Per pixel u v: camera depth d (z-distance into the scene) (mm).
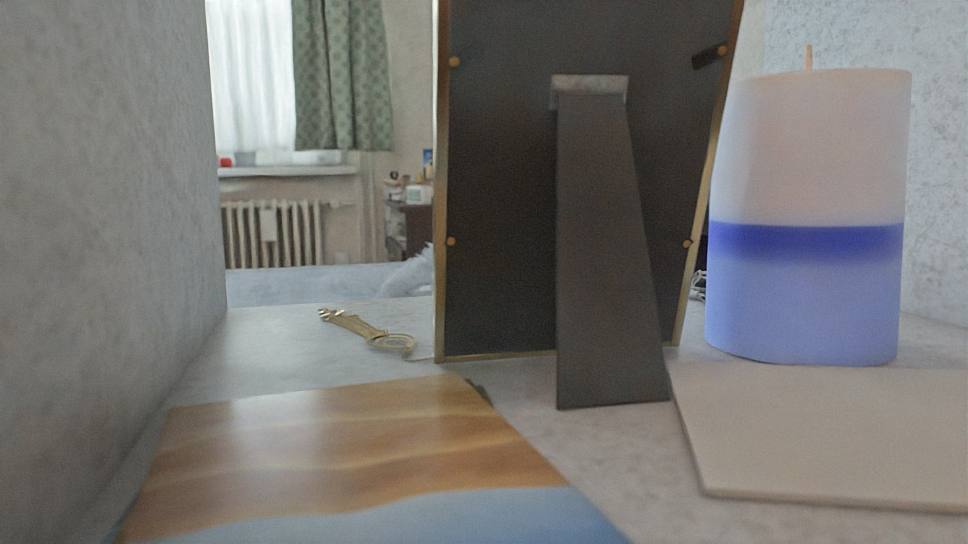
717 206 280
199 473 167
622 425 203
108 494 166
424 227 2587
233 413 207
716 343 283
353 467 169
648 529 145
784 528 145
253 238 3815
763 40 1064
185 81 298
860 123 242
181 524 143
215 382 252
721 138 275
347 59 3546
